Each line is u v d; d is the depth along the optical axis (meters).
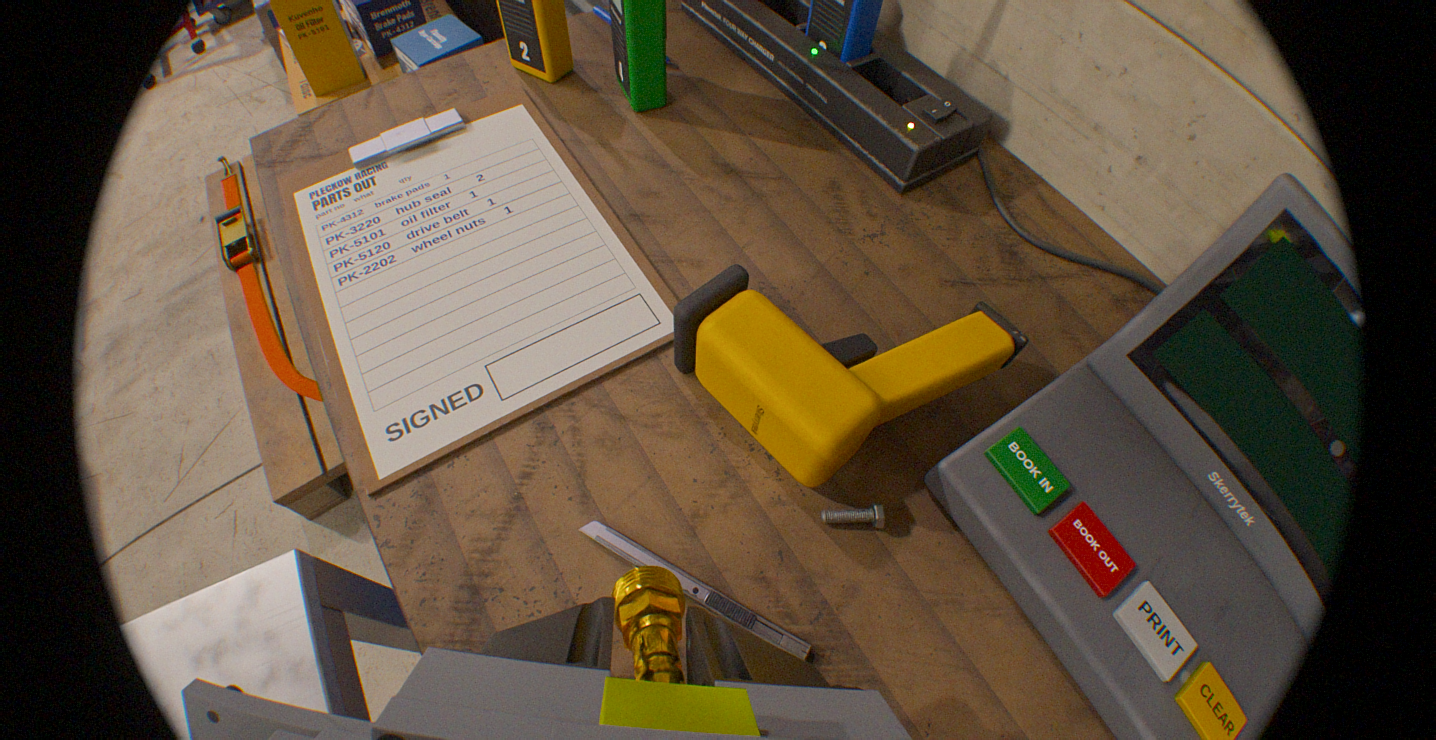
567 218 0.427
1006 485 0.308
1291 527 0.267
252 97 1.936
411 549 0.306
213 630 0.274
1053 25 0.415
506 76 0.522
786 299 0.406
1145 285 0.429
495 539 0.312
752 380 0.300
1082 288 0.429
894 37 0.552
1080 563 0.283
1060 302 0.420
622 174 0.460
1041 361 0.392
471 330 0.373
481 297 0.387
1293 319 0.246
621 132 0.486
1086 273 0.437
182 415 1.289
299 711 0.101
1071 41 0.410
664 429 0.351
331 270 0.393
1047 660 0.294
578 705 0.111
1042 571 0.285
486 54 0.540
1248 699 0.251
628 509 0.325
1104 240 0.458
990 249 0.442
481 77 0.520
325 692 0.267
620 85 0.510
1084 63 0.410
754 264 0.420
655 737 0.090
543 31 0.470
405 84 0.512
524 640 0.138
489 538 0.312
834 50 0.480
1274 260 0.247
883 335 0.395
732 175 0.466
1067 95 0.436
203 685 0.098
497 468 0.332
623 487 0.331
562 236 0.418
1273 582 0.280
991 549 0.303
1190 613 0.275
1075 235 0.458
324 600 0.308
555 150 0.465
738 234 0.434
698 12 0.563
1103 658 0.264
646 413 0.355
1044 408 0.334
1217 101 0.340
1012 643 0.298
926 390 0.322
